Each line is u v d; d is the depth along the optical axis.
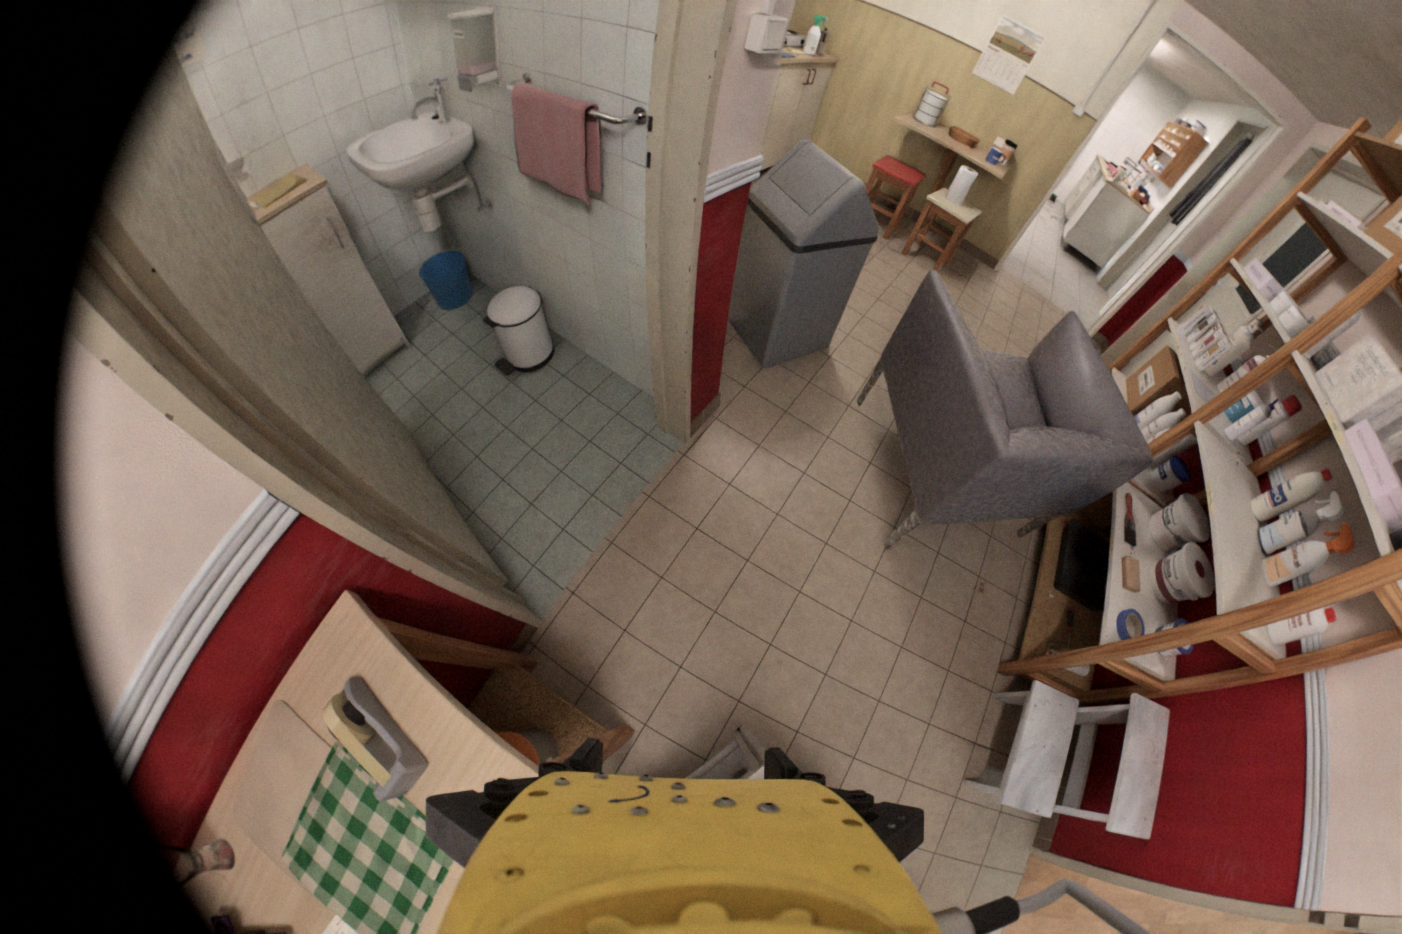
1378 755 0.408
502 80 0.671
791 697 1.161
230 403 0.174
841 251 1.381
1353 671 0.565
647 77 0.604
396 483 0.603
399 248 1.084
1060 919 0.956
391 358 1.140
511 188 0.961
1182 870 0.637
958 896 0.952
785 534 1.423
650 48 0.555
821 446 1.651
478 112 0.767
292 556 0.252
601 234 0.978
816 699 1.182
